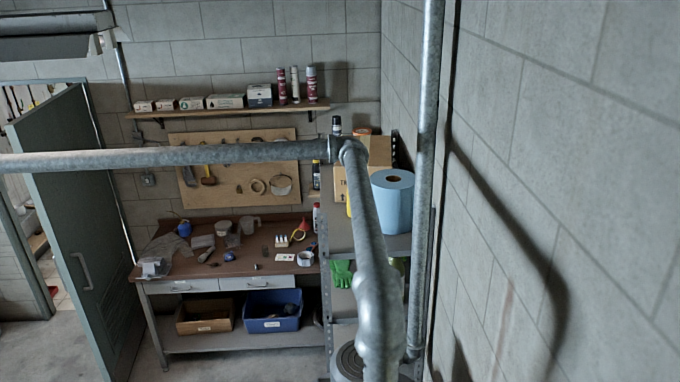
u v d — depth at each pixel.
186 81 2.901
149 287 2.882
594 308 0.628
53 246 2.400
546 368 0.782
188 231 3.223
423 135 1.324
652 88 0.495
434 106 1.282
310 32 2.795
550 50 0.718
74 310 3.865
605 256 0.597
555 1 0.694
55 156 1.292
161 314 3.779
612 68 0.563
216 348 3.170
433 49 1.207
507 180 0.921
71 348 3.468
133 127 3.026
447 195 1.403
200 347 3.182
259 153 1.303
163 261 2.878
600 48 0.586
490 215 1.030
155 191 3.252
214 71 2.879
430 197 1.423
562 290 0.716
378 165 1.904
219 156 1.301
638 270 0.532
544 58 0.739
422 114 1.299
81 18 1.184
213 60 2.848
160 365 3.295
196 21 2.737
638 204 0.527
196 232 3.271
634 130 0.528
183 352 3.173
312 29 2.787
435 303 1.642
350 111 3.039
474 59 1.087
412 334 1.686
